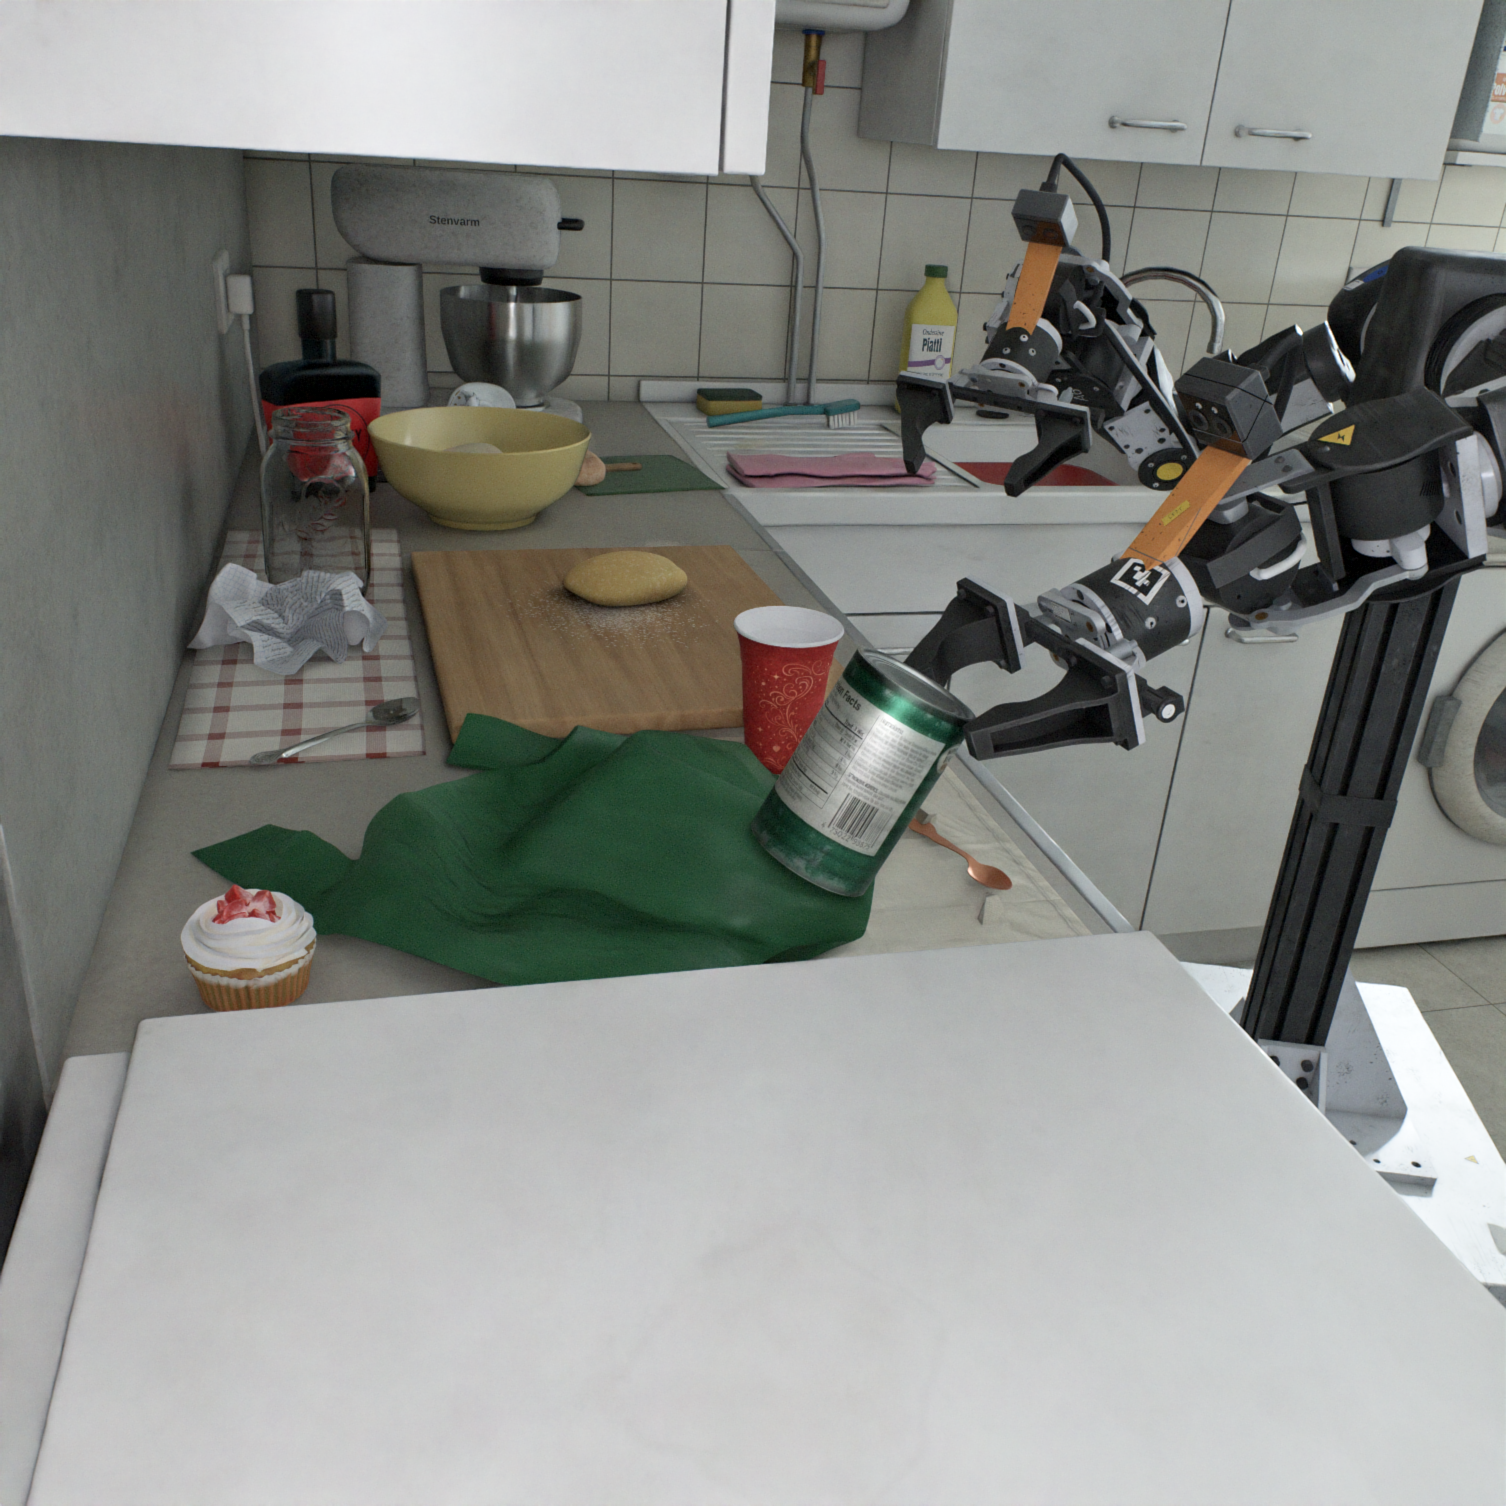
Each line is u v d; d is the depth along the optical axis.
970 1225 0.550
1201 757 2.171
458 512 1.519
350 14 0.505
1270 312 2.513
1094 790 2.147
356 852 0.885
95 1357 0.468
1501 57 2.234
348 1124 0.581
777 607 1.033
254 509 1.577
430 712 1.092
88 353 0.834
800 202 2.230
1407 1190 1.230
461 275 2.151
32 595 0.672
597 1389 0.469
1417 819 2.380
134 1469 0.431
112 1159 0.554
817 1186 0.564
